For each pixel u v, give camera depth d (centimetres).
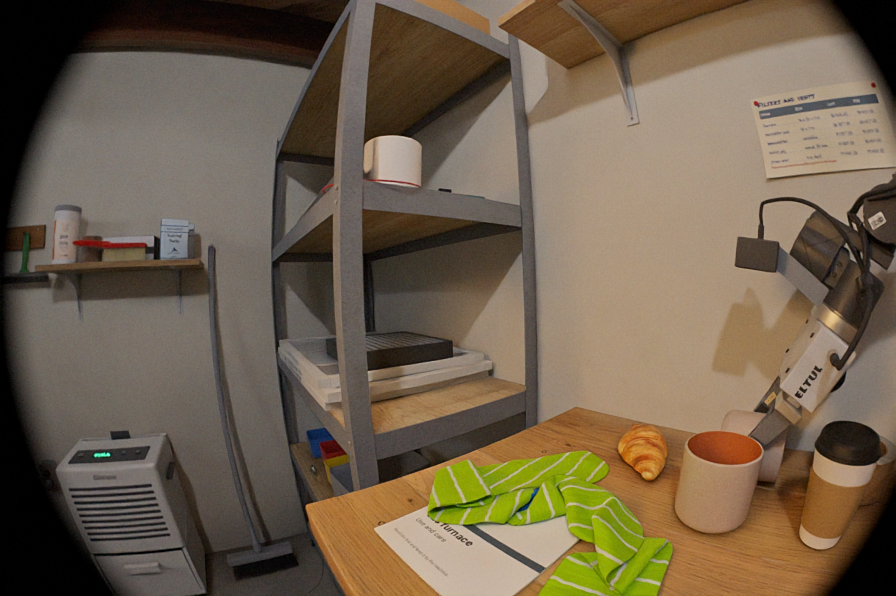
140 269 85.3
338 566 22.8
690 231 45.8
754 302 38.5
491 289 82.3
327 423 58.1
